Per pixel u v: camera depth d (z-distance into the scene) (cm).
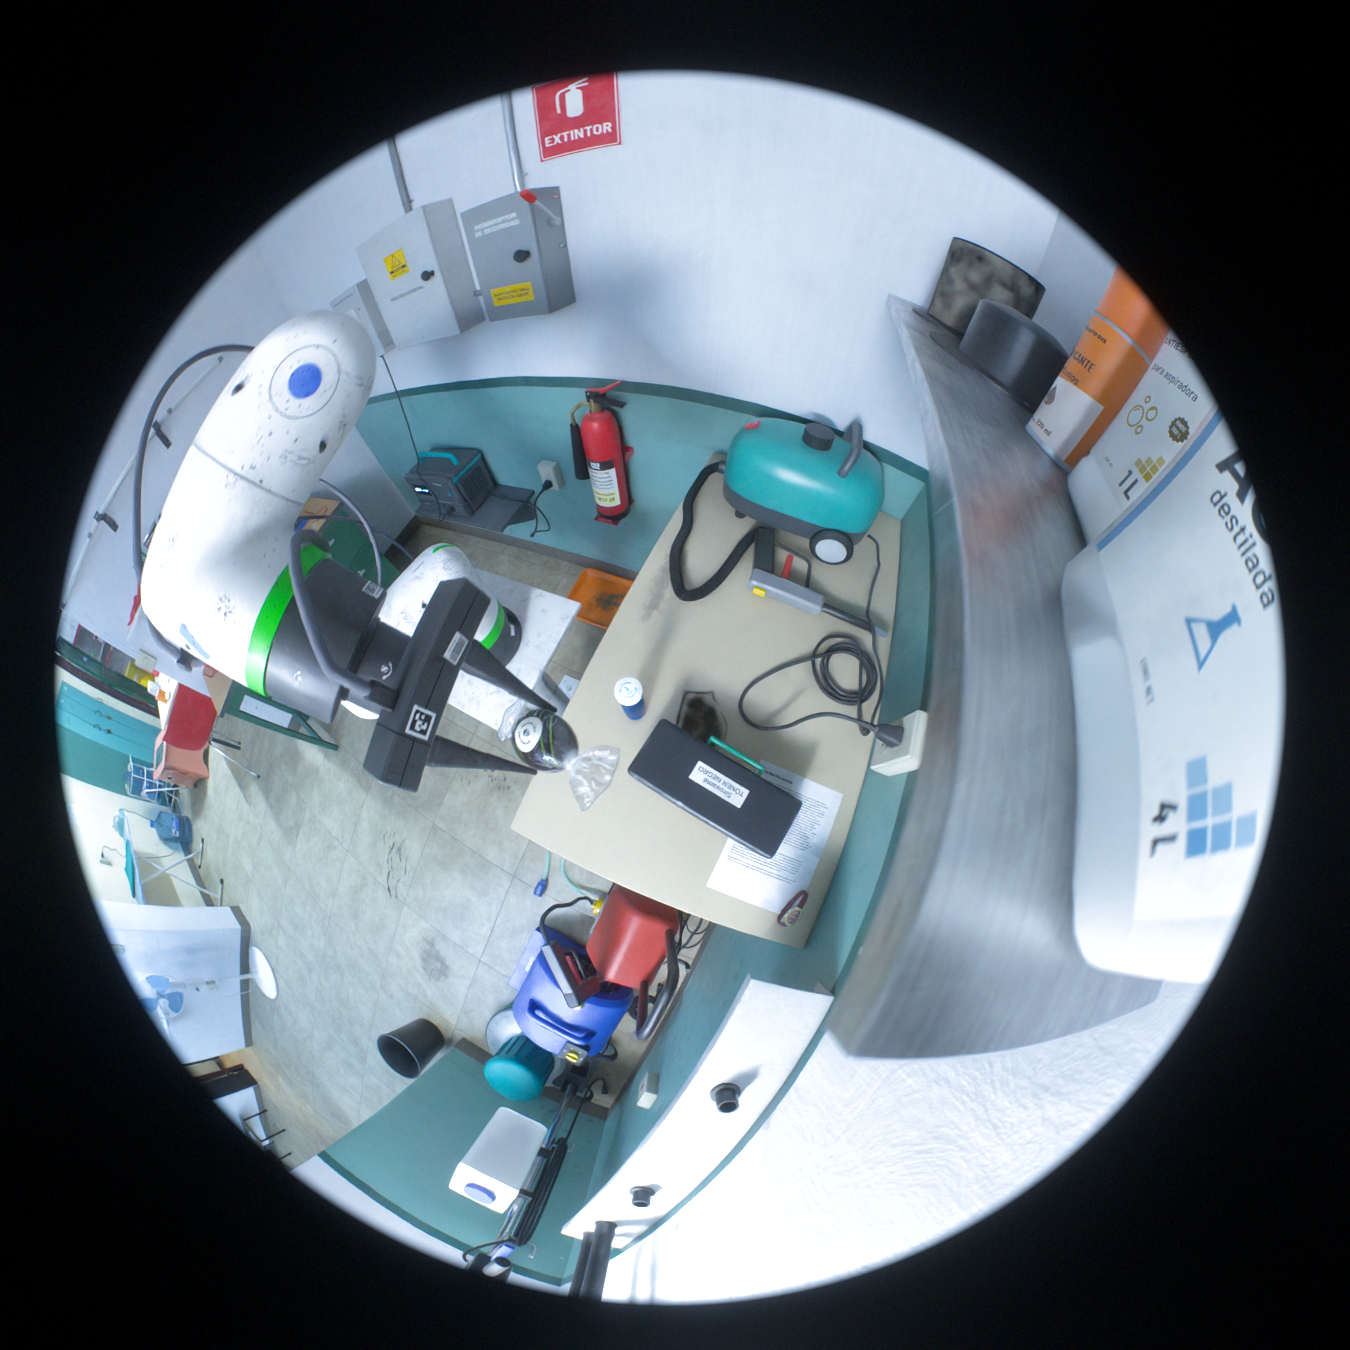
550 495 135.3
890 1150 9.9
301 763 144.1
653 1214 17.1
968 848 6.2
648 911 85.4
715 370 67.1
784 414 71.8
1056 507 10.8
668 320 57.3
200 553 7.4
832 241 28.4
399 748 15.7
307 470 12.0
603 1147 62.2
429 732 17.4
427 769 145.7
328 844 130.1
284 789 138.1
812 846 57.1
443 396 93.7
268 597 11.4
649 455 100.7
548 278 44.5
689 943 122.8
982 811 6.5
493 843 135.7
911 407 54.4
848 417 64.9
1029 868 5.9
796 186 19.2
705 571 75.4
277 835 128.1
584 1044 75.6
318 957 105.9
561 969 62.7
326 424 11.1
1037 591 8.7
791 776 61.3
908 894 6.5
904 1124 11.5
